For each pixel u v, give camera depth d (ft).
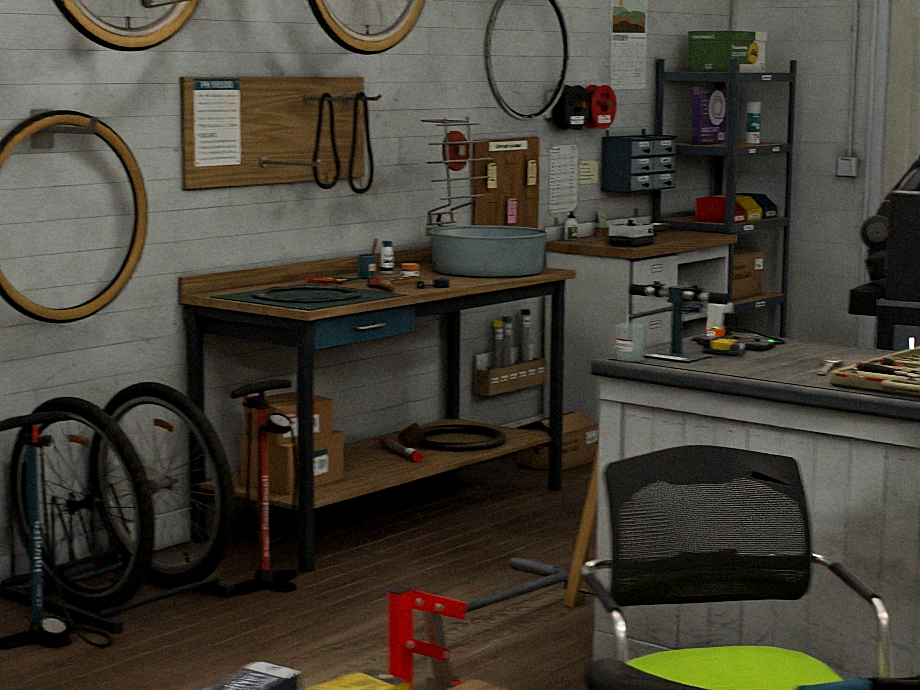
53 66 17.456
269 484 19.044
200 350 19.207
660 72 26.251
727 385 14.281
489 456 20.969
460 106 22.695
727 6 27.825
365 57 21.133
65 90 17.605
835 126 27.047
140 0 16.608
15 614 16.985
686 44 26.966
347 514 20.839
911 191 16.938
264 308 18.272
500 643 16.247
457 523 20.472
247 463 17.939
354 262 21.247
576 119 24.247
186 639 16.290
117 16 18.032
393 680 7.599
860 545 13.831
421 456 20.512
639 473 11.825
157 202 18.742
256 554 19.117
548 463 22.065
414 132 22.020
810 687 8.134
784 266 27.434
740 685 10.895
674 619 15.068
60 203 17.710
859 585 11.334
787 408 14.043
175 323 19.143
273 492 19.021
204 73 19.079
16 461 17.366
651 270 23.998
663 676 11.100
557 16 23.709
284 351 20.568
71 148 17.747
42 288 17.652
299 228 20.543
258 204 19.960
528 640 16.338
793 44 27.329
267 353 20.344
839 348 15.824
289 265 20.346
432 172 22.389
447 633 16.519
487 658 15.835
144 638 16.310
